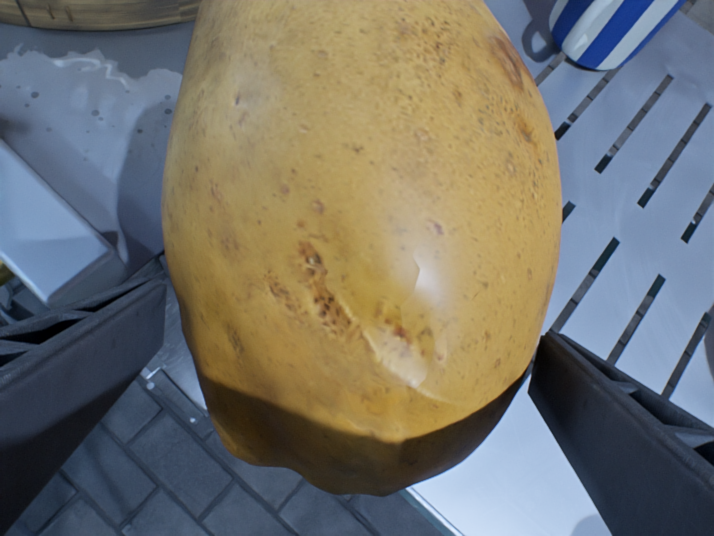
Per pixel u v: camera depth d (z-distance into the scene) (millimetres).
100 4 350
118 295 88
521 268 78
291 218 72
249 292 77
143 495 1004
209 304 84
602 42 410
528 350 86
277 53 76
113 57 366
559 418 89
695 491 55
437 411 74
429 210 70
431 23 78
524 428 319
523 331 82
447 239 70
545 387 96
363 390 73
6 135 330
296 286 74
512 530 295
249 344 80
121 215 324
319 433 78
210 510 1018
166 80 368
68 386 66
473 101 77
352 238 70
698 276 387
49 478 64
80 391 69
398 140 70
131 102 356
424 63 75
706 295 381
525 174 80
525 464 311
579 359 88
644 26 392
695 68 476
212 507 1021
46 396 61
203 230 81
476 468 305
